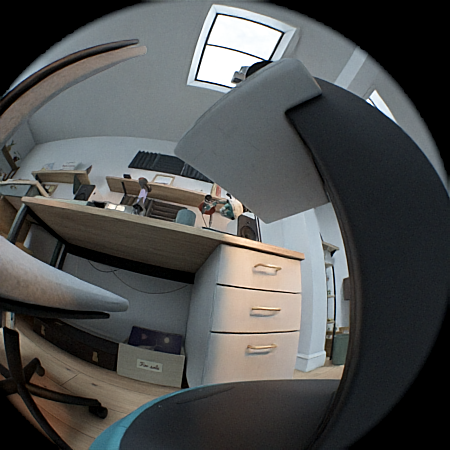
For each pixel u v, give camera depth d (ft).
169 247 2.282
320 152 0.336
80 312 0.704
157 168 4.876
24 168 3.633
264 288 1.786
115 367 1.873
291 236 4.625
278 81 0.358
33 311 0.330
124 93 3.455
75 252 3.045
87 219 1.757
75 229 2.156
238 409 0.567
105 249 2.952
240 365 1.374
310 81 0.293
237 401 0.671
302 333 3.080
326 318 3.025
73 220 1.833
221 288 1.678
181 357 2.143
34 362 0.572
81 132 4.764
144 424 0.331
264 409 0.533
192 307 2.943
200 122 0.663
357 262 0.214
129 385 1.546
